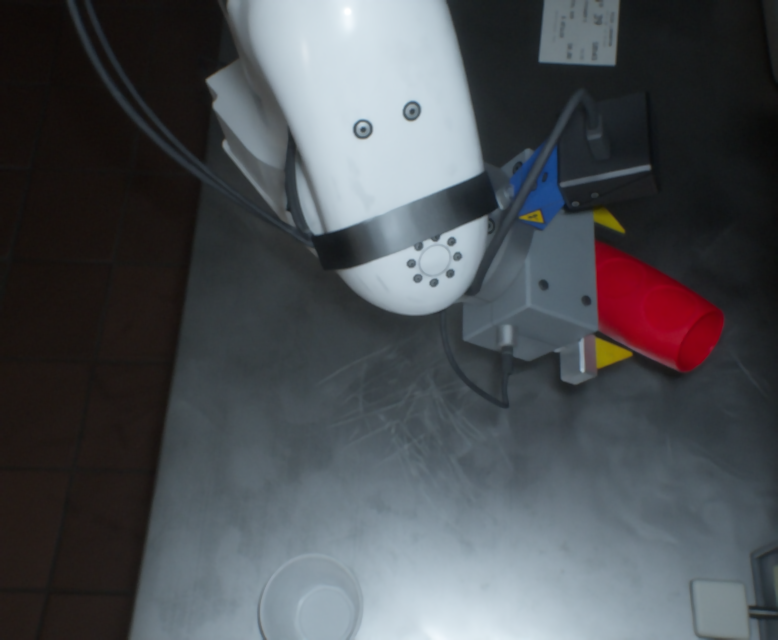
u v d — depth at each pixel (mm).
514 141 842
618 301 528
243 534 722
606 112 424
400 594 698
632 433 733
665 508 710
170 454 750
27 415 1731
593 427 737
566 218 506
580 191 421
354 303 791
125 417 1717
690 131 834
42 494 1673
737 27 872
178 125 1957
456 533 712
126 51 2037
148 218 1876
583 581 693
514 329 489
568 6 893
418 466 733
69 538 1640
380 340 776
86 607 1594
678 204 807
